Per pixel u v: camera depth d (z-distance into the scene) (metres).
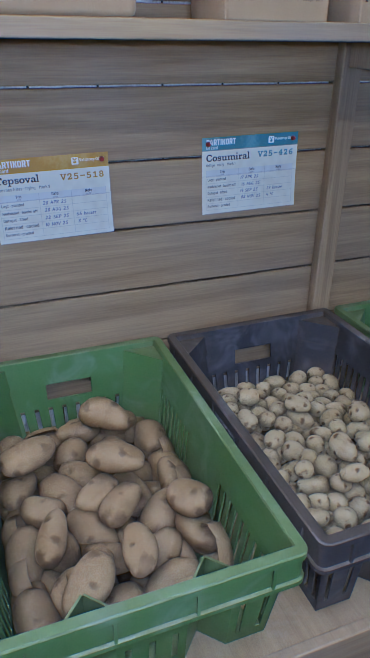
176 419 1.063
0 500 0.926
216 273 1.211
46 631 0.592
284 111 1.104
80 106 0.966
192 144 1.067
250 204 1.162
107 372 1.152
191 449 1.000
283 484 0.791
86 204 1.042
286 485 0.789
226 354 1.241
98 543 0.833
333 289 1.348
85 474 0.964
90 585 0.716
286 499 0.768
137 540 0.784
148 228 1.110
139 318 1.191
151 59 0.974
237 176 1.127
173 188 1.091
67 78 0.939
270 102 1.086
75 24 0.671
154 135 1.034
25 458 0.933
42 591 0.765
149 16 0.943
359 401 1.158
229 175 1.120
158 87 0.999
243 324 1.233
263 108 1.086
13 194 0.988
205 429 0.936
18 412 1.111
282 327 1.271
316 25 0.777
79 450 1.022
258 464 0.839
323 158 1.181
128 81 0.976
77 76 0.944
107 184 1.040
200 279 1.213
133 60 0.964
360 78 1.132
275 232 1.219
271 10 0.813
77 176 1.015
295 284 1.300
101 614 0.610
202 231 1.155
